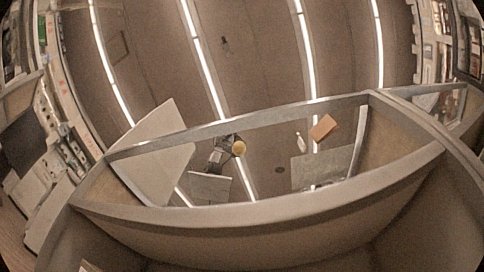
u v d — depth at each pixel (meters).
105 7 1.089
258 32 1.569
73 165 1.554
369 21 1.241
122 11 1.211
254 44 1.658
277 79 1.900
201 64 1.766
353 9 1.202
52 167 1.135
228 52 1.720
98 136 2.424
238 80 1.924
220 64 1.807
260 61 1.777
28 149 0.354
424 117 0.189
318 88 1.917
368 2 1.054
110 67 1.681
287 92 1.992
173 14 1.395
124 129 2.362
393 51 1.396
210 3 1.348
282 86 1.949
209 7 1.380
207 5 1.362
